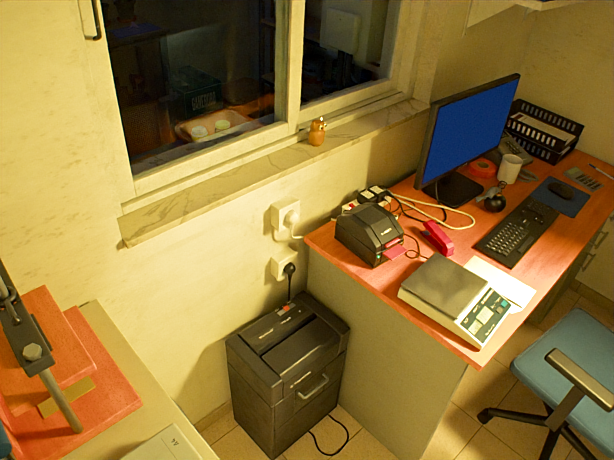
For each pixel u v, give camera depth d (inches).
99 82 35.45
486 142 67.37
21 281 35.41
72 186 34.79
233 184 48.20
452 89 70.19
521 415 68.48
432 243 58.89
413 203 65.63
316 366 57.55
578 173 74.93
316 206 60.11
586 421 52.81
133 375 35.50
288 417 59.79
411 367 54.43
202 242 48.49
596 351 60.84
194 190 47.00
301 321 59.44
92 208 37.06
